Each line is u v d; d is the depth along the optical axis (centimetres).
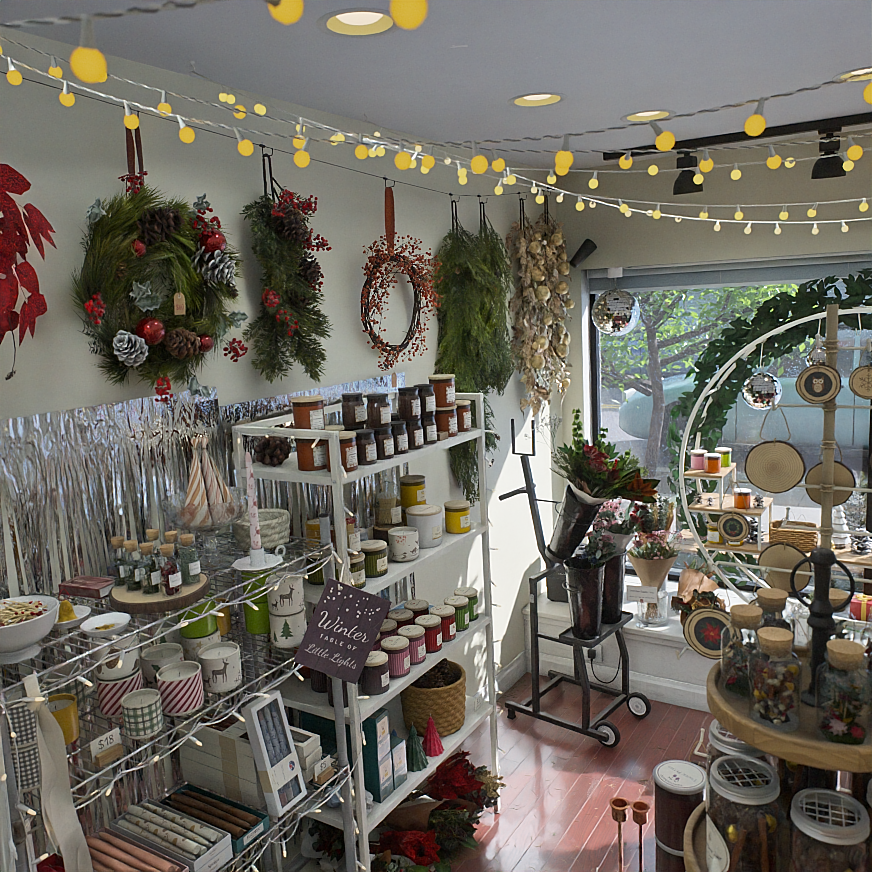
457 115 266.4
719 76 234.3
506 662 378.1
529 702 352.2
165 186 201.2
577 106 262.5
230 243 220.4
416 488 258.5
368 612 188.8
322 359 230.6
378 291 267.2
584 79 229.7
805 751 86.4
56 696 161.2
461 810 252.3
